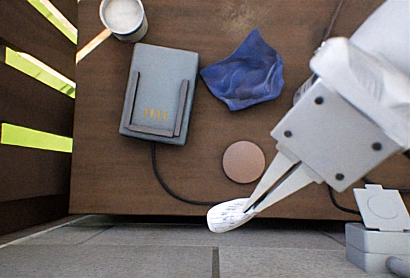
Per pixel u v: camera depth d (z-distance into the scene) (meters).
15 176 0.632
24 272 0.456
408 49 0.205
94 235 0.735
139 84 0.726
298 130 0.262
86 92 0.771
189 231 0.772
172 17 0.782
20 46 0.641
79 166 0.758
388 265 0.478
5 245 0.617
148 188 0.754
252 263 0.509
